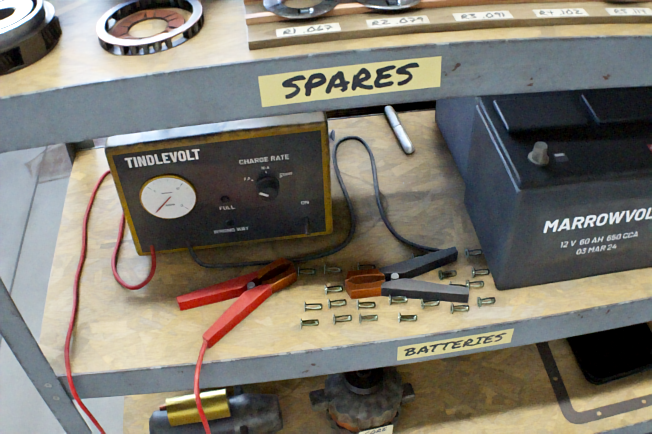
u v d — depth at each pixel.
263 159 0.829
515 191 0.753
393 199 0.997
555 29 0.559
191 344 0.829
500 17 0.556
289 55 0.535
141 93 0.538
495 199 0.830
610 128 0.799
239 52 0.544
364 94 0.566
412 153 1.069
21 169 2.519
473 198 0.927
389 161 1.057
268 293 0.872
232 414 1.106
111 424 1.736
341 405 1.090
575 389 1.198
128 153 0.796
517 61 0.560
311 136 0.814
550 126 0.794
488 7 0.569
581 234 0.807
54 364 0.811
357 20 0.556
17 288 2.087
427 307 0.855
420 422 1.174
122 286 0.899
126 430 1.180
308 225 0.897
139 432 1.177
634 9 0.572
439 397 1.208
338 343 0.823
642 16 0.565
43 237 2.247
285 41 0.544
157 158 0.806
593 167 0.748
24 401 1.785
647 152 0.765
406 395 1.166
